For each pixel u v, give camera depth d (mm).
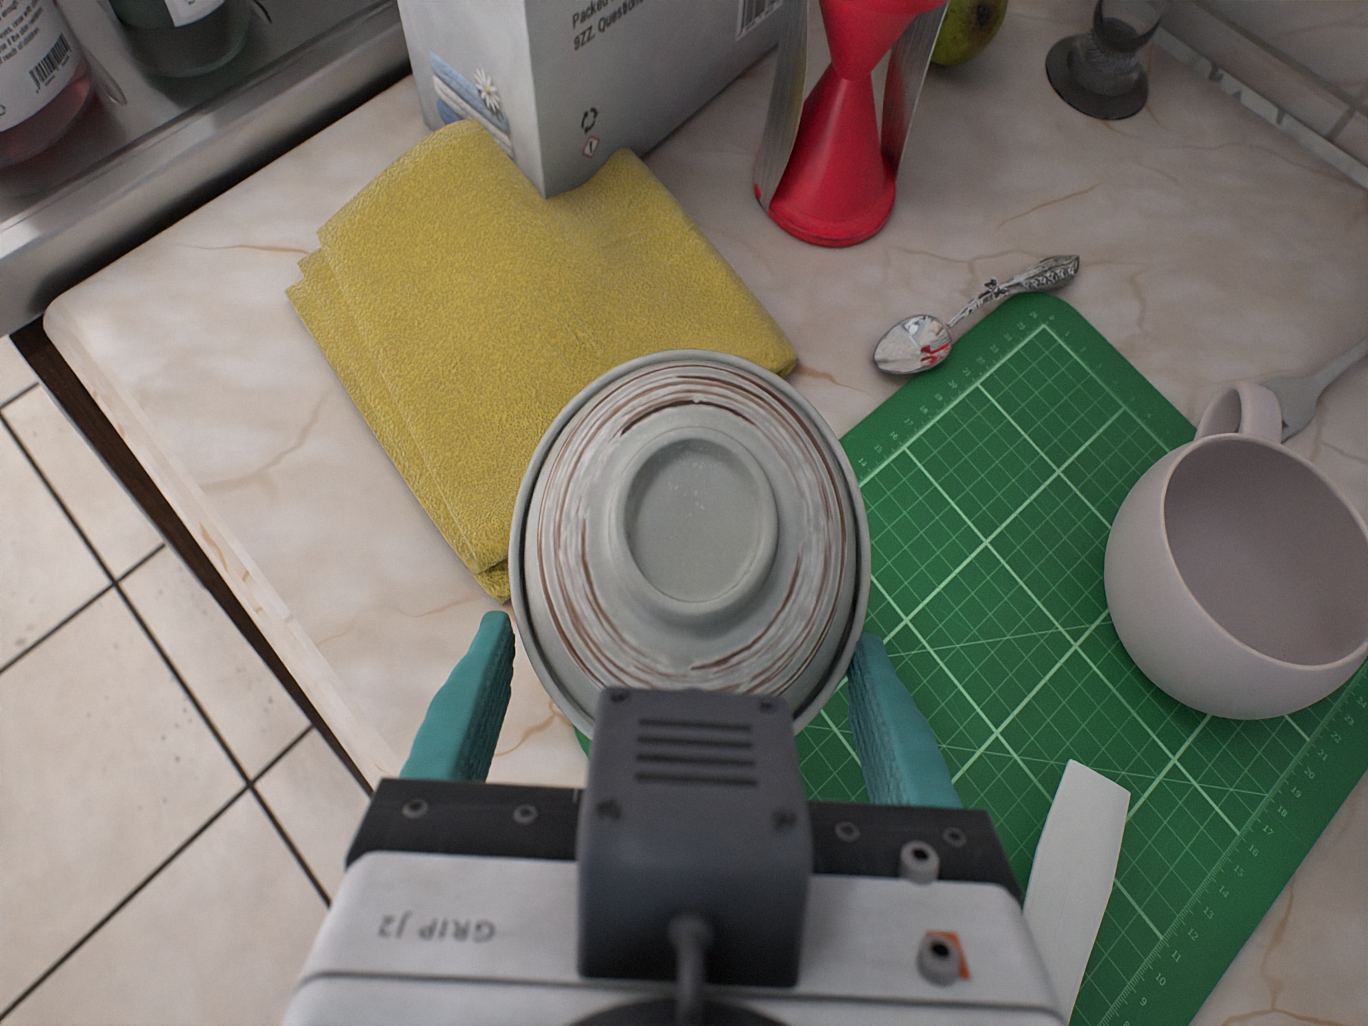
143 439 381
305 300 408
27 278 397
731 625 220
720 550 222
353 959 127
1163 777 350
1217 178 498
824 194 443
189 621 1281
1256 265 473
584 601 224
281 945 1121
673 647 220
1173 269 467
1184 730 359
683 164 470
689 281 420
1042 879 312
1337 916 337
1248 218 487
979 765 346
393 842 148
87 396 452
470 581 364
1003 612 374
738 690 222
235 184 447
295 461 380
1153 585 325
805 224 450
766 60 509
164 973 1099
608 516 223
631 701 146
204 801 1183
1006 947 137
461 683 211
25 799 1168
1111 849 315
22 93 402
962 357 427
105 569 1304
